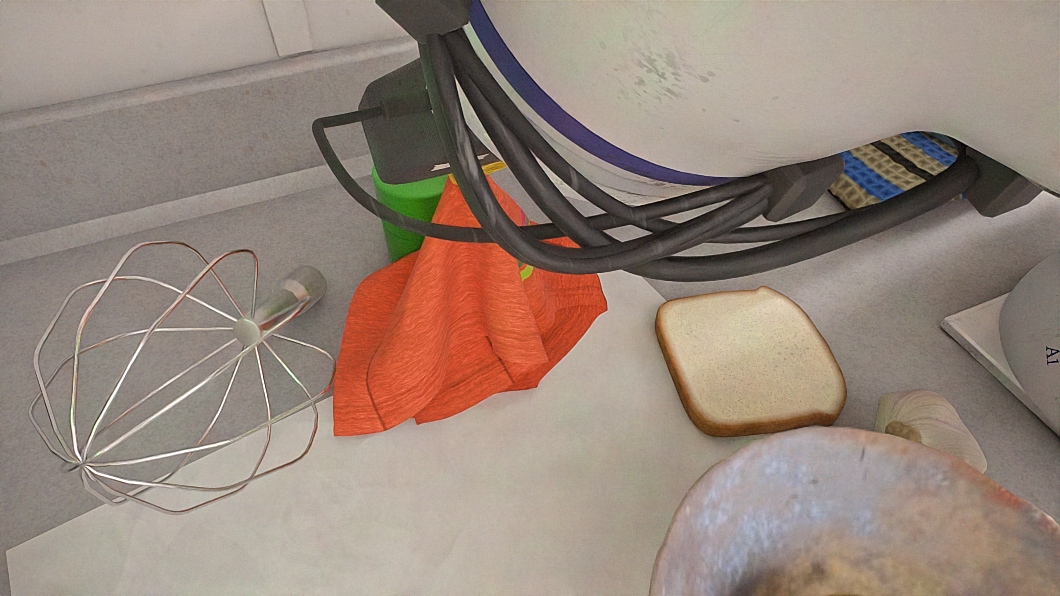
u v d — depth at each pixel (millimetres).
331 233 528
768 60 76
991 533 298
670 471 394
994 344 446
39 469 393
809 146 100
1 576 352
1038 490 388
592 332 463
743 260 126
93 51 458
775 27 71
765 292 472
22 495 382
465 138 108
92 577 351
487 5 108
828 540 321
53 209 501
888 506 315
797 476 315
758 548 313
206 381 287
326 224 535
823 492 318
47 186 488
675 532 280
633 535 368
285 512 376
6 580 351
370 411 400
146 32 463
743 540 309
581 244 126
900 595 314
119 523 371
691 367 428
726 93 86
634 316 473
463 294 401
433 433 410
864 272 504
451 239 136
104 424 413
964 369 445
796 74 77
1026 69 65
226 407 422
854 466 316
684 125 99
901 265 509
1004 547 295
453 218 369
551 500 381
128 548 362
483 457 399
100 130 475
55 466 394
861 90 77
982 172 115
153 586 349
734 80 83
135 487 386
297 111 524
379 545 364
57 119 459
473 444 405
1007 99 71
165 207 534
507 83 120
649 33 83
